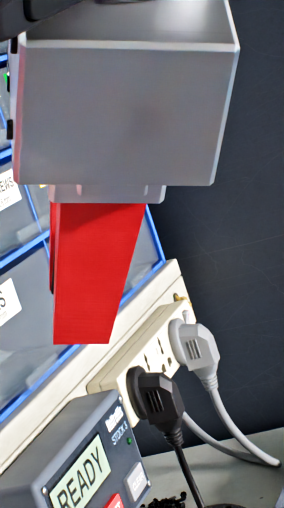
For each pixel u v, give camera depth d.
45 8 0.281
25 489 0.655
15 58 0.345
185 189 1.106
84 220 0.394
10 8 0.272
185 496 1.007
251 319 1.119
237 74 1.069
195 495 0.853
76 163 0.353
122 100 0.337
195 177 0.361
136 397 0.834
